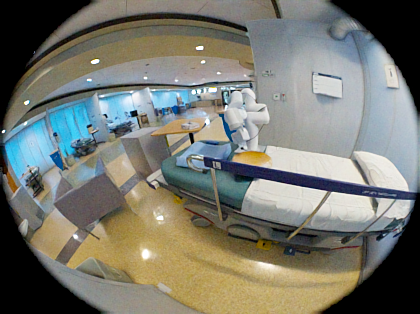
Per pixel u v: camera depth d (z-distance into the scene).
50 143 2.540
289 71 1.192
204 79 10.022
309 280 0.288
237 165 0.340
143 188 1.630
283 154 0.808
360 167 0.454
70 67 0.808
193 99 15.416
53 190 1.354
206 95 14.700
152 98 9.233
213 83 10.554
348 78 0.710
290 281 0.360
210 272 0.591
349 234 0.246
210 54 2.724
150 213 1.205
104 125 4.319
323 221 0.332
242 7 0.750
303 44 0.803
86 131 4.453
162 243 0.856
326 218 0.322
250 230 0.667
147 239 0.881
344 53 0.489
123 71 3.435
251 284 0.438
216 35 1.647
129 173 2.037
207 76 8.627
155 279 0.485
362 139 0.886
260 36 1.026
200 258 0.722
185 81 9.867
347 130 1.101
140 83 6.701
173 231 0.993
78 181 1.795
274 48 1.073
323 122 1.300
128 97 6.862
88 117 4.409
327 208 0.338
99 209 0.778
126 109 6.958
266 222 0.496
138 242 0.832
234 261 0.672
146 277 0.485
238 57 3.054
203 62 4.704
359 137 0.964
